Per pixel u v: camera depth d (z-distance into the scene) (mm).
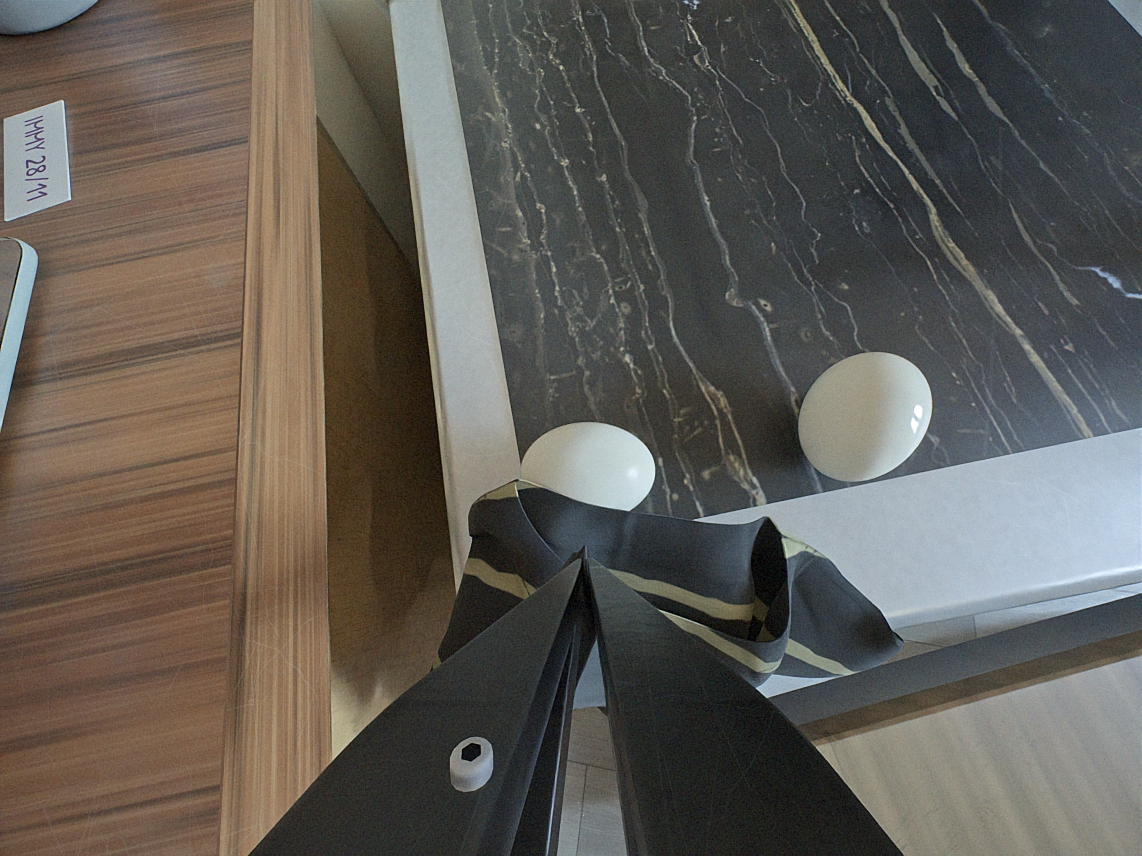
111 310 133
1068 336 182
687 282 202
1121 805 145
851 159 217
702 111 234
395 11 281
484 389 194
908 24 243
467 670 54
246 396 123
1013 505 164
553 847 59
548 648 59
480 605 150
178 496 113
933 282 193
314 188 193
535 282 208
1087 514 162
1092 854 142
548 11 267
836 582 149
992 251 196
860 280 196
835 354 186
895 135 220
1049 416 172
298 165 183
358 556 245
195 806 92
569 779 847
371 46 407
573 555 109
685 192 218
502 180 228
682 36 252
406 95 256
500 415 189
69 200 149
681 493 172
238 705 100
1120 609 196
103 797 93
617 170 225
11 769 96
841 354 186
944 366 181
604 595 76
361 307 322
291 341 151
